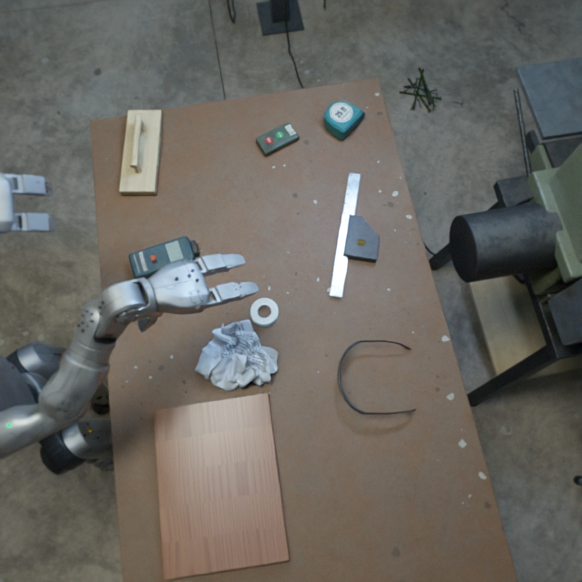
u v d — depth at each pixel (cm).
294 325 110.7
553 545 175.7
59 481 181.8
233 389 105.4
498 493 180.9
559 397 191.2
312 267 114.9
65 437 118.2
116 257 115.5
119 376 107.3
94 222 212.8
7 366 102.6
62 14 246.6
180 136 125.3
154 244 116.5
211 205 119.6
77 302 202.2
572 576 172.9
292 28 242.8
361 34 243.1
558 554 174.9
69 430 119.3
